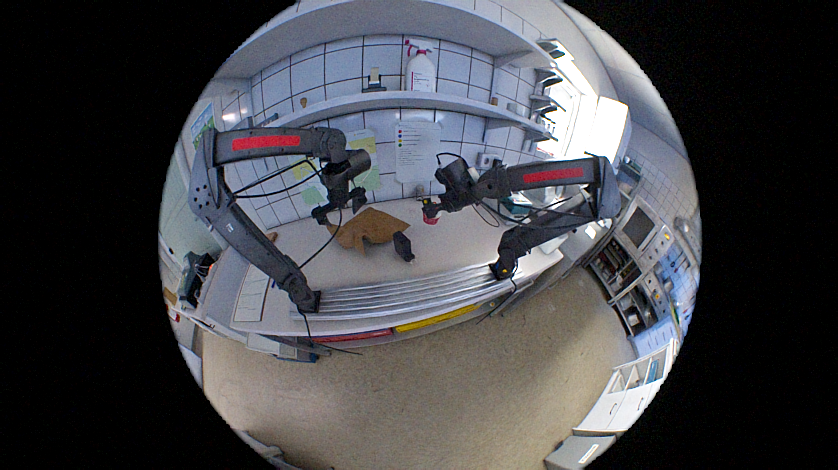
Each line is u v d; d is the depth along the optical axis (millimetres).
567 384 577
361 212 665
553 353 850
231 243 95
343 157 240
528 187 239
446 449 364
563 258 567
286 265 141
